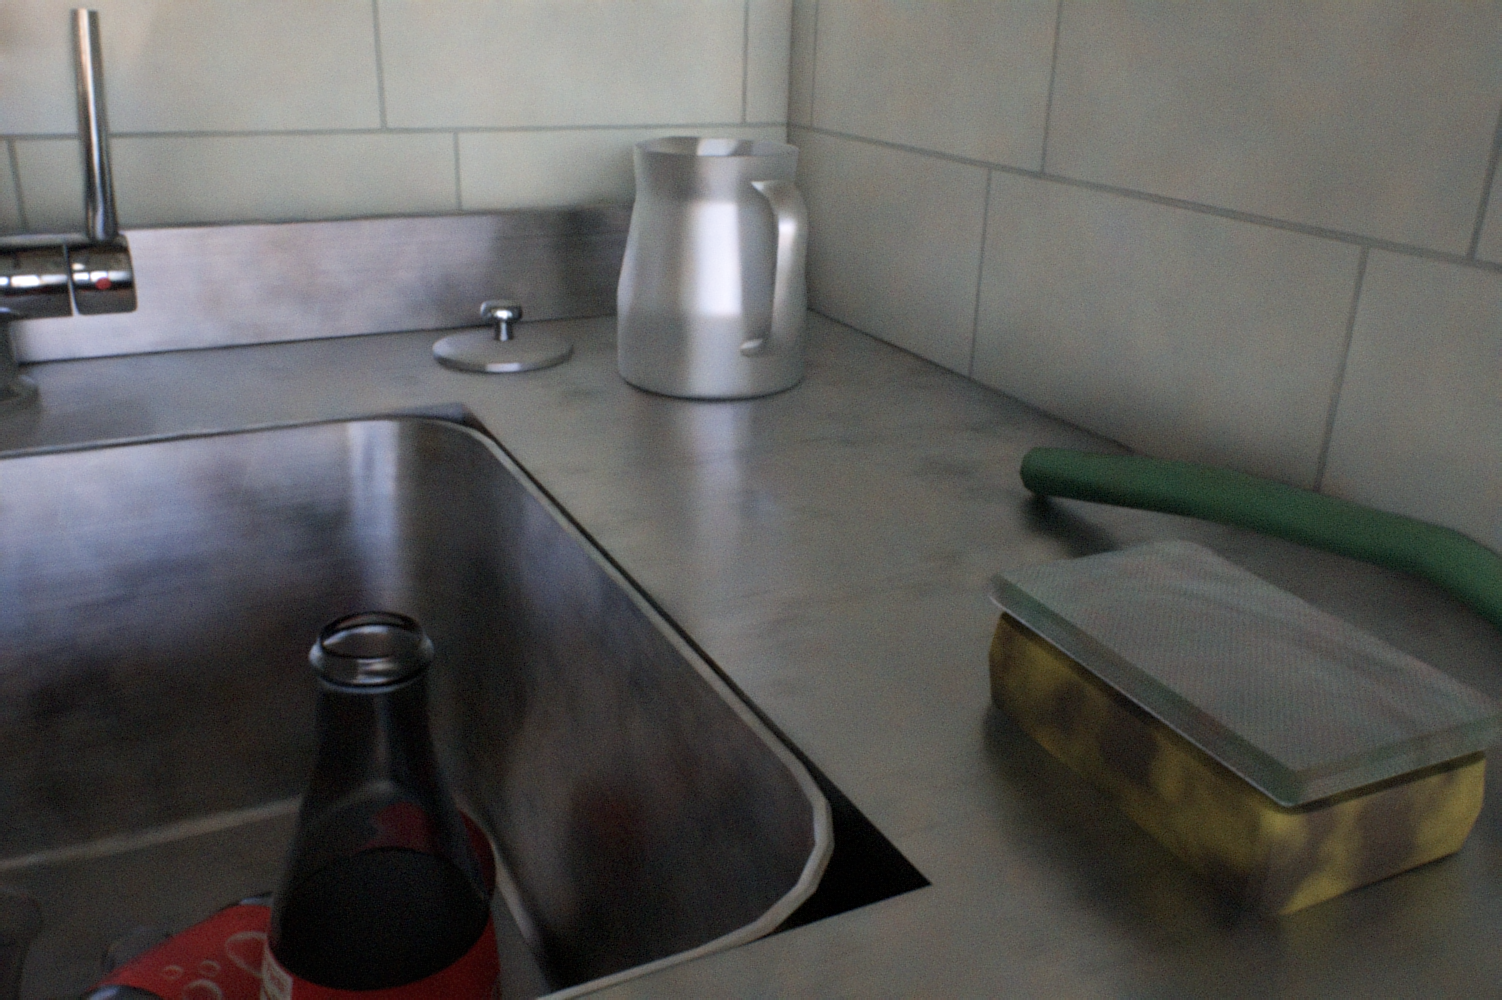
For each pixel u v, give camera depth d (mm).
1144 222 502
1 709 507
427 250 661
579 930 455
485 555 528
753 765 323
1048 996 235
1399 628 381
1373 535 350
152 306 612
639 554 415
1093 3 510
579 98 682
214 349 630
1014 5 552
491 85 659
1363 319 421
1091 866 271
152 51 587
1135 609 307
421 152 655
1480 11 373
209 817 556
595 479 478
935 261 630
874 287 682
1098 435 543
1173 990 238
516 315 624
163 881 521
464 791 575
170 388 568
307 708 563
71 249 530
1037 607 308
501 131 669
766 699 332
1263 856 252
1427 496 409
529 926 500
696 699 351
